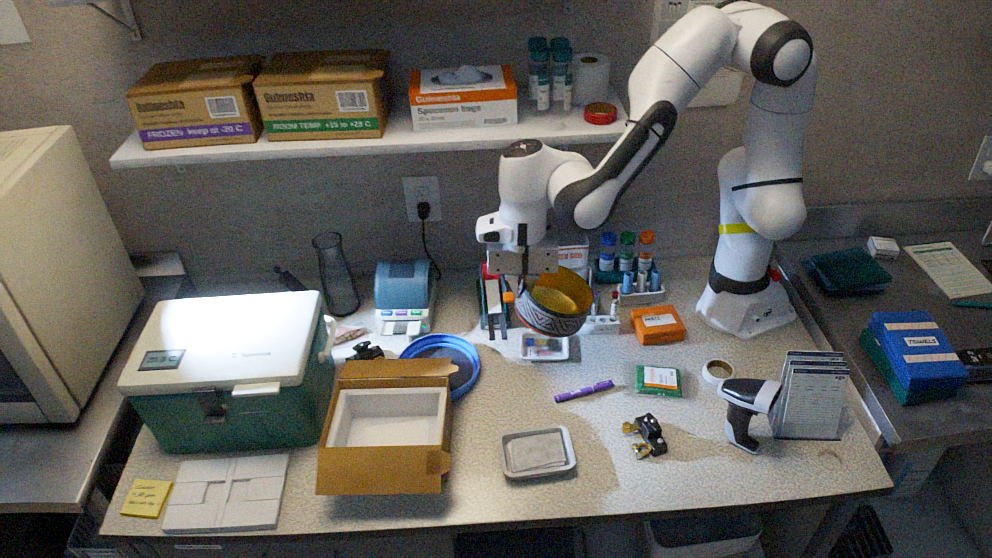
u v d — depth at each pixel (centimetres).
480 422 125.7
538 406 128.4
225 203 149.8
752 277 135.1
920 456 172.6
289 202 150.5
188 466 117.3
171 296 153.5
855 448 117.7
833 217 159.6
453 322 148.9
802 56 98.3
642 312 144.4
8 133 123.0
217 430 117.1
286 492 114.7
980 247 158.8
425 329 144.5
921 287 147.3
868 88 139.8
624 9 126.9
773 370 134.1
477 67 125.4
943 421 116.3
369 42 128.3
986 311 139.6
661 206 156.7
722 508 110.2
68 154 122.8
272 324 119.3
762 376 132.9
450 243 160.3
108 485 156.6
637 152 101.8
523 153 106.1
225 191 147.8
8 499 108.2
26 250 108.8
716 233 162.8
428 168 146.7
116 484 156.2
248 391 108.2
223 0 121.5
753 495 111.2
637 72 104.8
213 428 116.7
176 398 110.9
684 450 119.2
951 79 138.8
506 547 152.4
